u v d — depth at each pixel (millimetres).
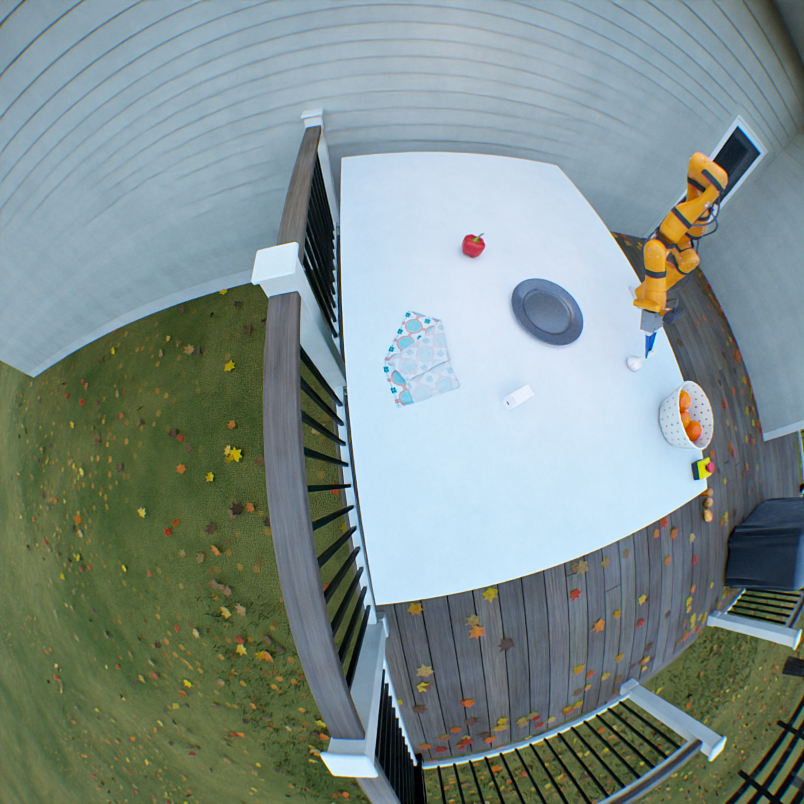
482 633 1231
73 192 613
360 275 875
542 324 839
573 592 1300
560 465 716
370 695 583
